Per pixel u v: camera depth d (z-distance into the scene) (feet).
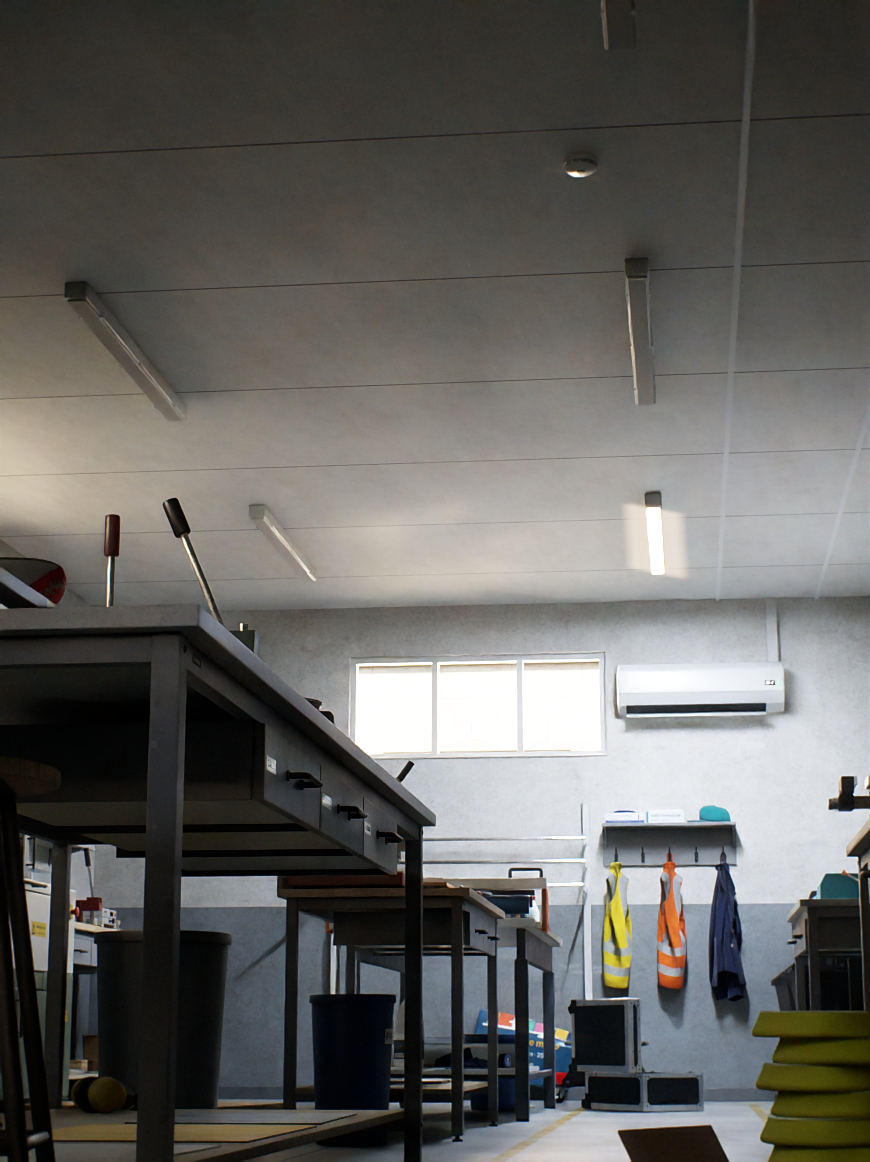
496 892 30.628
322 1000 23.129
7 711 11.159
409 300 25.170
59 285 24.682
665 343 26.712
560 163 21.237
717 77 19.338
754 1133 26.092
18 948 8.059
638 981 40.730
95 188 21.872
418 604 42.697
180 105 19.929
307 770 11.736
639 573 39.847
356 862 14.669
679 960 40.181
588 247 23.484
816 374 27.947
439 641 42.674
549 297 25.064
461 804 41.896
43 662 9.025
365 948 26.694
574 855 41.406
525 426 30.325
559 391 28.690
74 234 23.120
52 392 28.757
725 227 22.902
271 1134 11.984
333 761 12.867
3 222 22.783
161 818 8.797
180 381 28.271
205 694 9.798
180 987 17.346
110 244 23.410
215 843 13.268
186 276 24.387
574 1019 35.364
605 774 41.680
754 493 34.020
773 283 24.593
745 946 40.630
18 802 10.649
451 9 18.069
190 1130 12.507
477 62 19.047
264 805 10.769
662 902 40.860
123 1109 15.771
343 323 25.979
